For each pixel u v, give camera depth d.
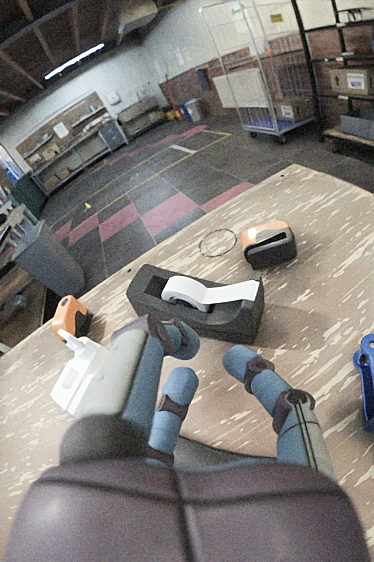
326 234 0.277
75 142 5.273
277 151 2.135
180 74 4.209
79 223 3.104
